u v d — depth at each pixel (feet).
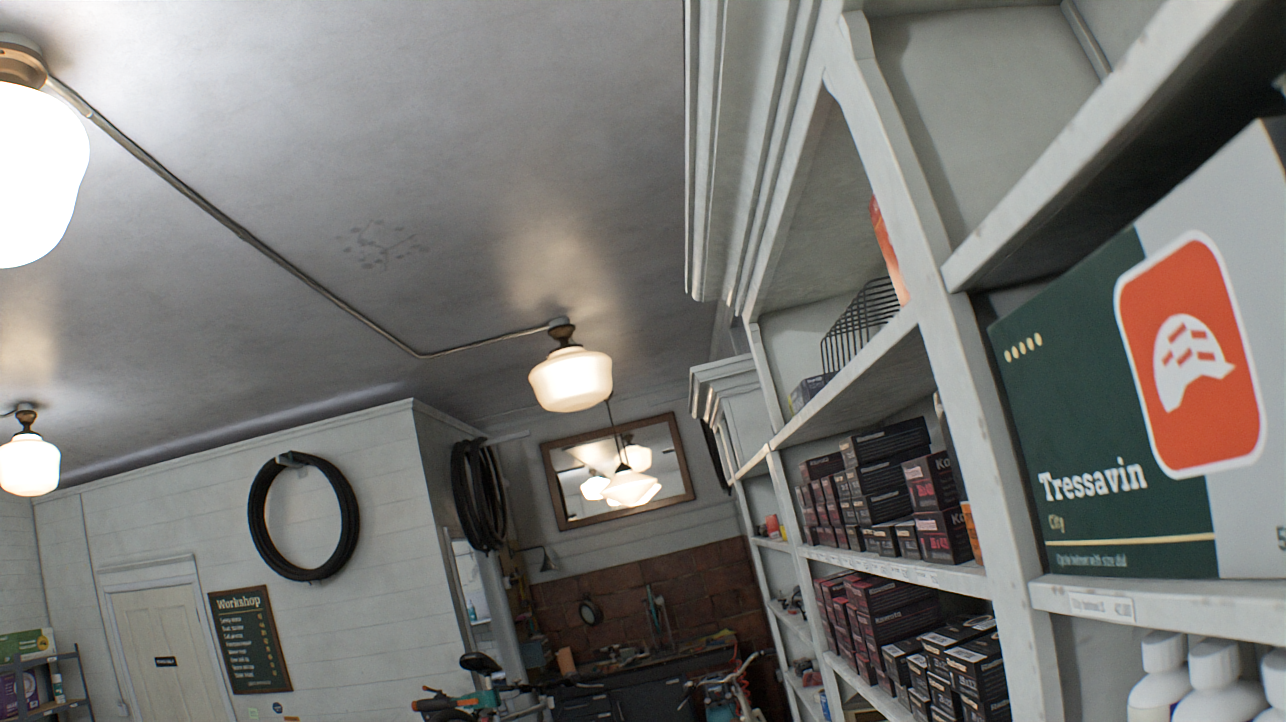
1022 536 1.673
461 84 5.880
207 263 7.360
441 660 12.850
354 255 8.384
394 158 6.674
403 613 13.042
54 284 6.277
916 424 3.457
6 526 12.415
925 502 2.477
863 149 2.087
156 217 6.088
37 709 11.064
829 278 4.809
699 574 19.453
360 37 4.901
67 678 12.656
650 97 6.846
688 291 5.627
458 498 14.674
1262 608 0.745
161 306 7.908
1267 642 0.733
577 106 6.694
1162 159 1.118
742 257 4.432
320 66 5.052
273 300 8.874
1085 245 1.642
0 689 10.602
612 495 18.212
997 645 2.346
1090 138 1.029
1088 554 1.419
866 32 1.922
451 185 7.490
